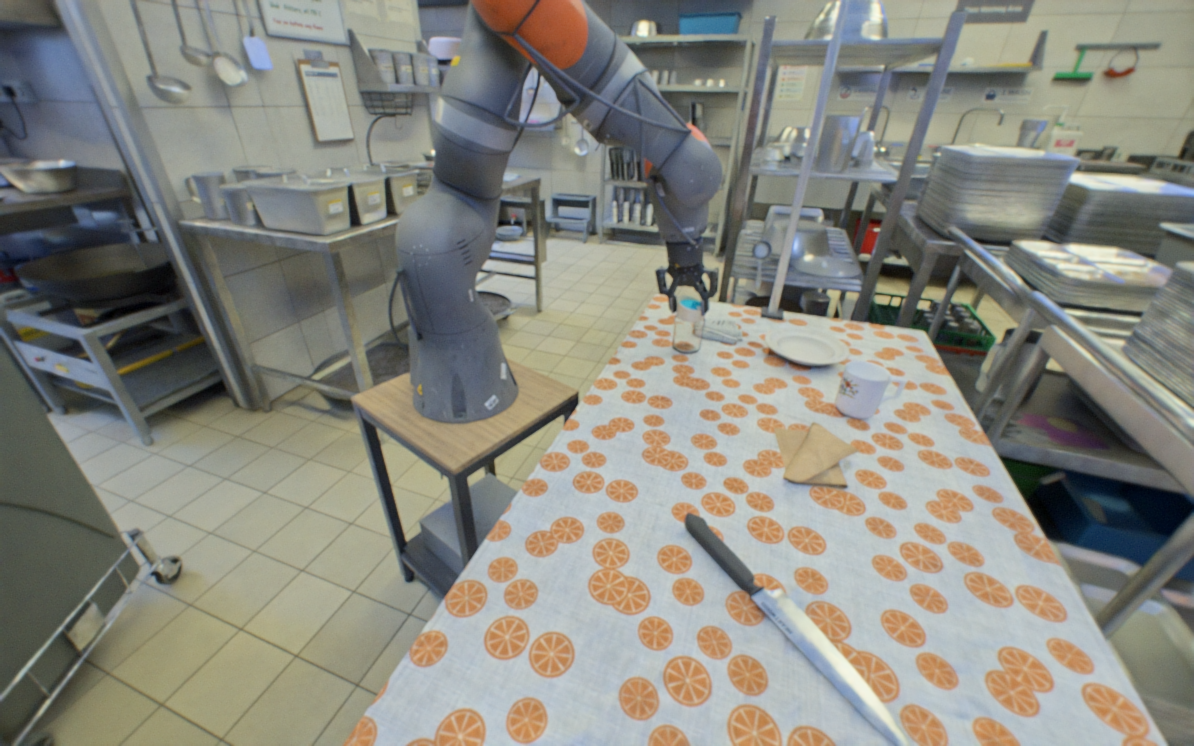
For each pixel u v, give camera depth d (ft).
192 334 8.723
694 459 2.544
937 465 2.536
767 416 2.903
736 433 2.749
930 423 2.869
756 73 5.426
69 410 7.043
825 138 5.774
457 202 2.855
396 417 3.374
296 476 5.917
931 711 1.507
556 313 10.521
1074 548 3.570
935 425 2.852
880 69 11.593
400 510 5.463
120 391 5.947
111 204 7.745
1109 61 10.657
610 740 1.424
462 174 2.737
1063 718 1.496
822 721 1.478
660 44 13.395
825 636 1.713
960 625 1.758
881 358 3.590
